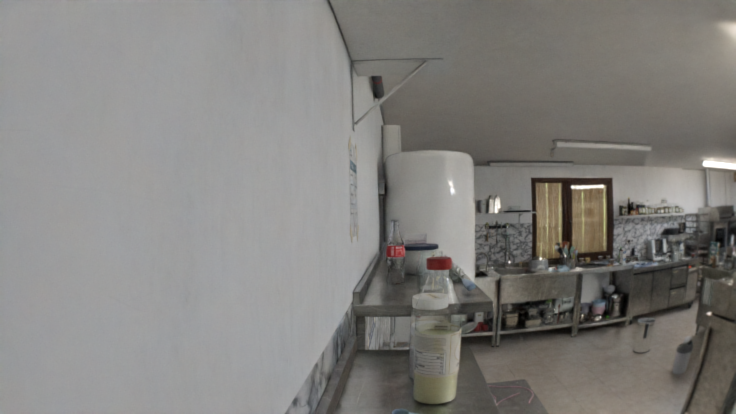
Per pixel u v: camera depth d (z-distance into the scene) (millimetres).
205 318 224
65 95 110
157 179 180
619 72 1486
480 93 2092
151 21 162
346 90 885
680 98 1626
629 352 3568
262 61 332
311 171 526
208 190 237
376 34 805
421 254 1306
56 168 109
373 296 990
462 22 726
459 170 1858
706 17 684
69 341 108
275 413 333
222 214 257
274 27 362
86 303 122
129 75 151
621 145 3255
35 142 97
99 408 115
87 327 120
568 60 1466
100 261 134
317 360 523
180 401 180
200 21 214
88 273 126
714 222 4321
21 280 88
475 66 1672
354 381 650
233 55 269
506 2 1055
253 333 300
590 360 3678
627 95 1807
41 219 101
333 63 712
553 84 1821
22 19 76
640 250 5150
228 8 253
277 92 378
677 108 1833
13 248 85
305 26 490
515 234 5432
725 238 4258
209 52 231
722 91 1257
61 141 111
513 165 5047
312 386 478
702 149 3074
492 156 4667
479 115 2611
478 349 4710
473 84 1938
